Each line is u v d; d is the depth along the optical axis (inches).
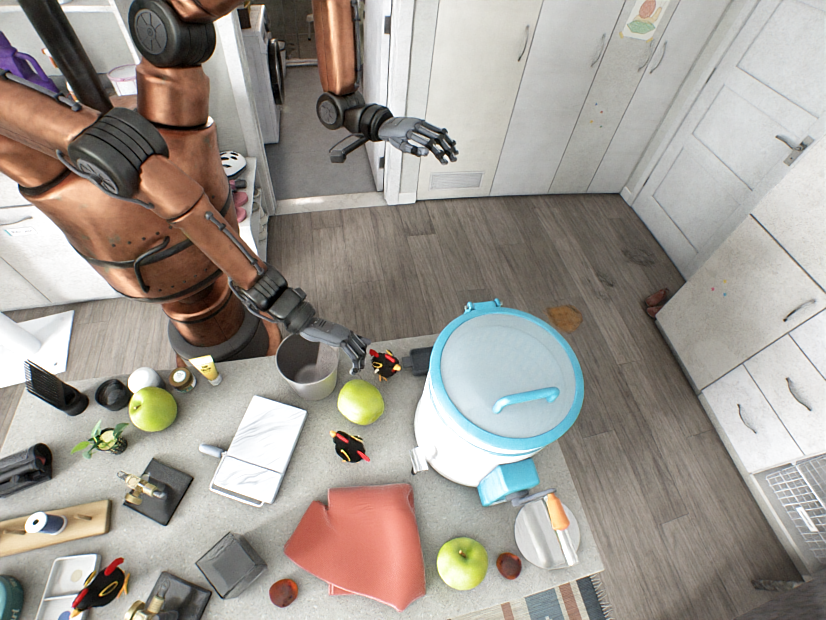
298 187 105.34
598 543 61.17
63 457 28.60
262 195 90.97
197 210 20.48
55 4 20.73
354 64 24.80
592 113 92.82
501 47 75.36
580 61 80.68
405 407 34.76
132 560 25.28
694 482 68.39
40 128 16.96
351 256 92.42
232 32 62.11
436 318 84.63
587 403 76.34
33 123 16.89
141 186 18.57
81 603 21.02
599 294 93.51
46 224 58.15
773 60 69.79
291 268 88.65
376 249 94.46
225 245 22.54
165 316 78.02
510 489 24.96
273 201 97.43
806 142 66.19
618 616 54.89
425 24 68.94
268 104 105.36
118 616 23.33
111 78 56.25
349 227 97.95
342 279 88.22
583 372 80.41
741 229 63.19
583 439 71.89
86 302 77.78
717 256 68.81
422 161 95.66
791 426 58.09
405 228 99.60
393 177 97.12
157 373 33.88
